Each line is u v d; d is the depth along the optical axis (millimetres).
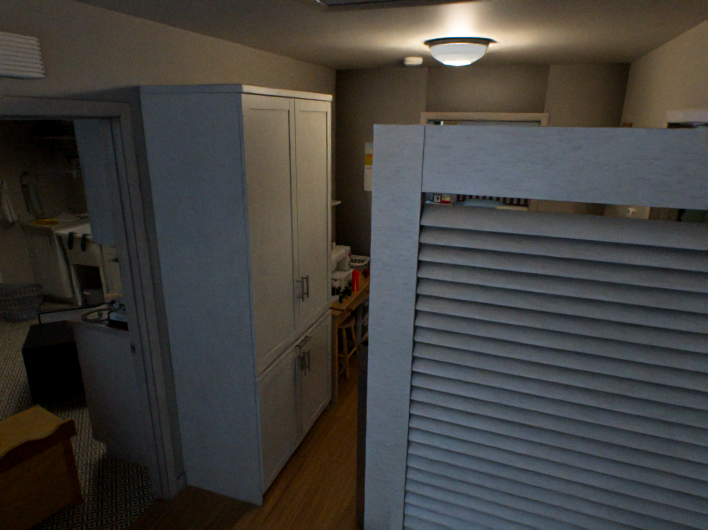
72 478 2564
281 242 2466
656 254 727
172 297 2404
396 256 869
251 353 2339
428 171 804
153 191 2252
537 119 3772
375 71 4085
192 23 2186
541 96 3724
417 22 2106
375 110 4180
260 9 1887
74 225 5290
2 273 5056
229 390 2458
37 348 3430
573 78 3618
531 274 811
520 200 8467
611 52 2962
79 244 5010
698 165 665
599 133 697
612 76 3533
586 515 895
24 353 3403
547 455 878
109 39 1948
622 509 867
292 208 2523
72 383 3603
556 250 771
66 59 1780
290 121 2391
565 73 3626
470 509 987
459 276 843
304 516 2568
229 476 2644
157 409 2483
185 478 2760
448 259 839
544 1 1711
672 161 675
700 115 1898
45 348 3453
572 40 2535
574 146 714
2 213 4923
